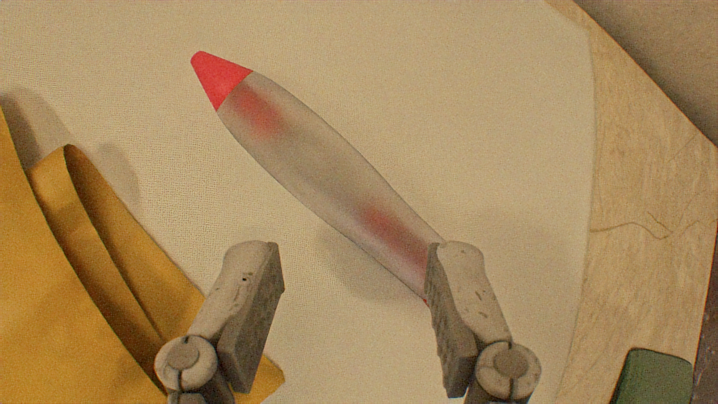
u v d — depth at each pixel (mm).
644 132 227
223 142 123
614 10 201
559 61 184
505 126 168
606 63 206
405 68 147
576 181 189
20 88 95
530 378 53
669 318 259
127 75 109
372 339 145
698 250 281
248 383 69
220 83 103
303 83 132
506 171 168
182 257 118
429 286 88
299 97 132
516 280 173
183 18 115
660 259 244
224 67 104
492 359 58
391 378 148
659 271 244
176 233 117
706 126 290
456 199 157
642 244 228
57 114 100
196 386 56
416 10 149
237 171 125
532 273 177
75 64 102
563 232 186
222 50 121
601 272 205
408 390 152
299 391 134
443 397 159
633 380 224
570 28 190
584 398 209
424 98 151
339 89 137
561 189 184
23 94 95
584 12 199
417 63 149
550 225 181
